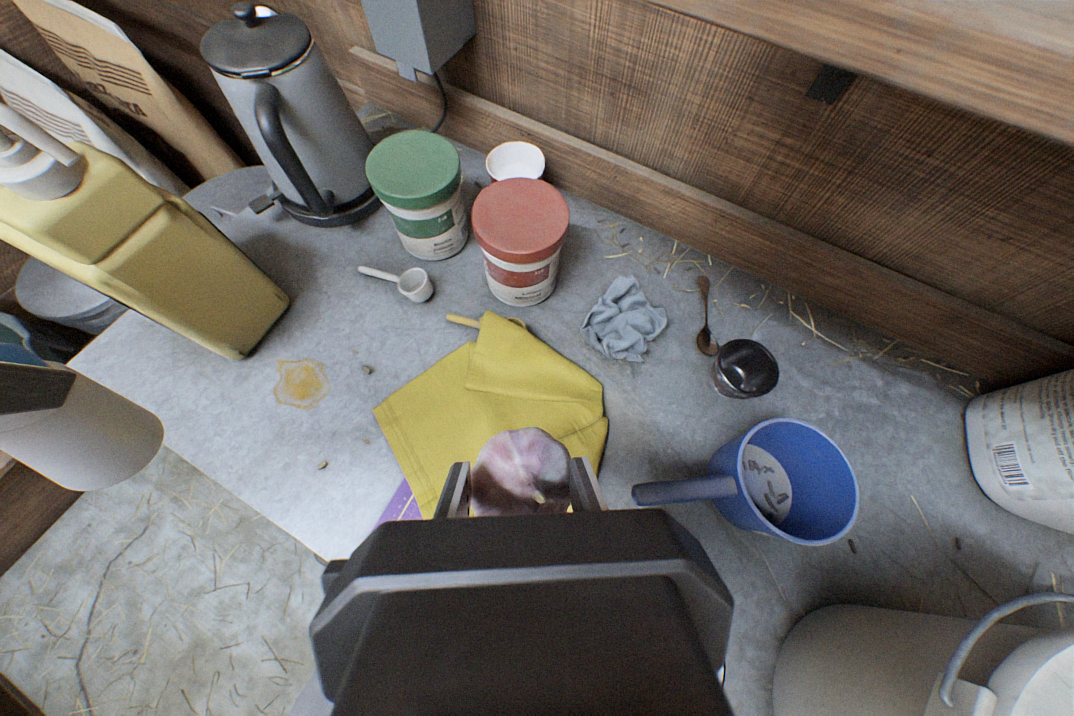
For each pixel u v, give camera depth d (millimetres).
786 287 594
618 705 78
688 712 77
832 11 126
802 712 347
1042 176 376
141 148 995
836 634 363
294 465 473
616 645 90
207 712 1030
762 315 579
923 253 486
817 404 526
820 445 421
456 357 533
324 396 508
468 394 508
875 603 435
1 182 290
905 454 503
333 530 446
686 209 571
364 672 85
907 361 557
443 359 531
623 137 565
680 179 574
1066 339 483
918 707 256
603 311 535
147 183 354
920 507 478
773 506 466
